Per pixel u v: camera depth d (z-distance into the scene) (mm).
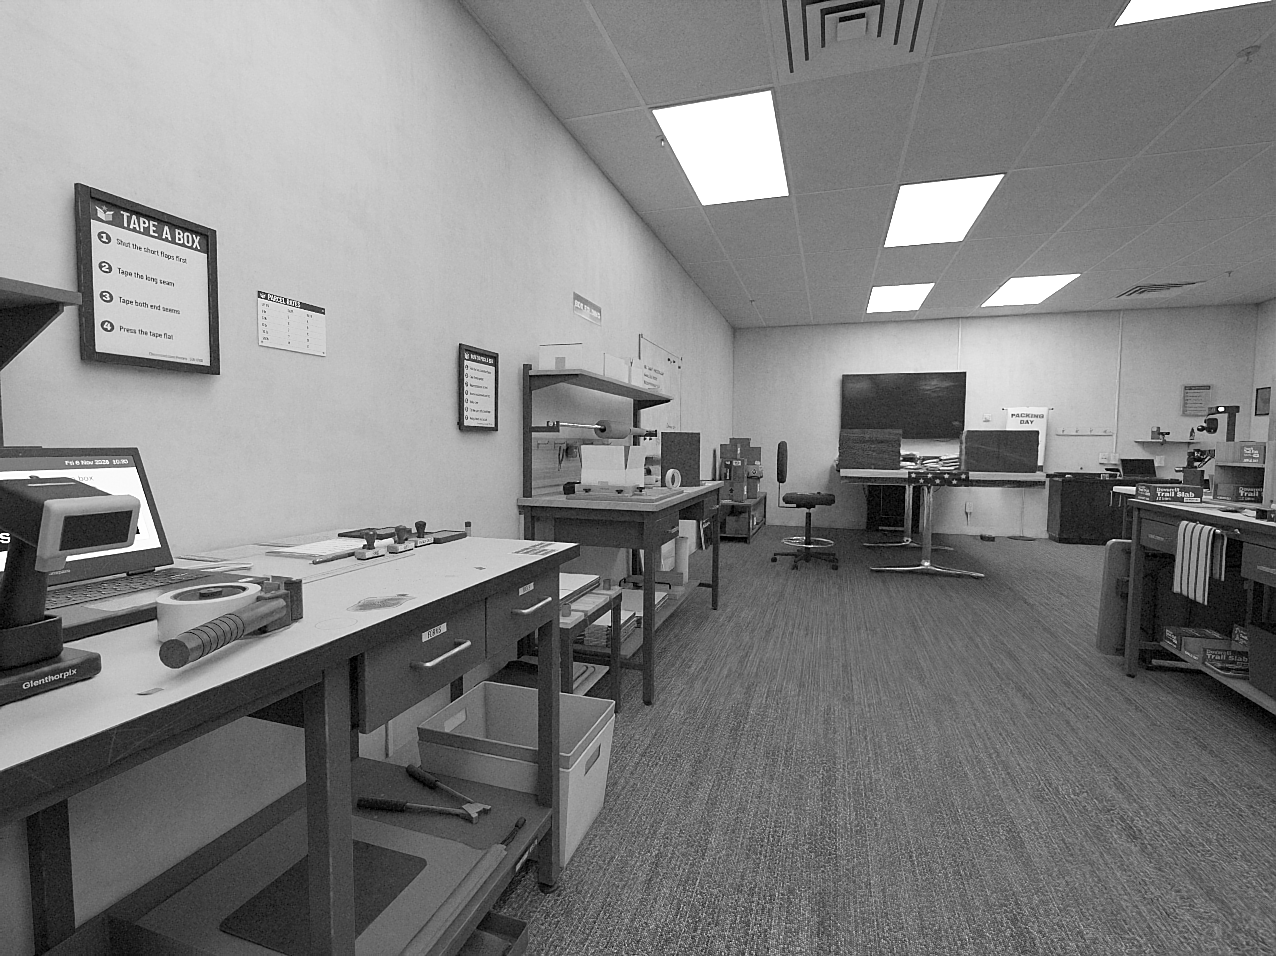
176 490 1245
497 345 2426
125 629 759
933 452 7453
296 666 676
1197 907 1407
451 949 1051
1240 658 2433
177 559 1203
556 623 1420
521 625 1220
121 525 551
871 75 2529
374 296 1769
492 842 1302
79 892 1094
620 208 3760
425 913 1100
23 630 562
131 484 1013
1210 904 1416
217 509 1330
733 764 2035
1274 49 2318
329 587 989
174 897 1130
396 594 943
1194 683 2757
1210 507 2411
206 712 578
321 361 1592
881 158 3264
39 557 549
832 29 2231
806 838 1654
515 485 2596
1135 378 6763
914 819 1741
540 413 2801
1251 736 2249
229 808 1373
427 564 1182
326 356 1607
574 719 1825
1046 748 2155
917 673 2862
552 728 1416
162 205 1202
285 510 1498
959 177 3484
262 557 1235
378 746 1834
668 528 2707
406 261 1897
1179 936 1323
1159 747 2165
